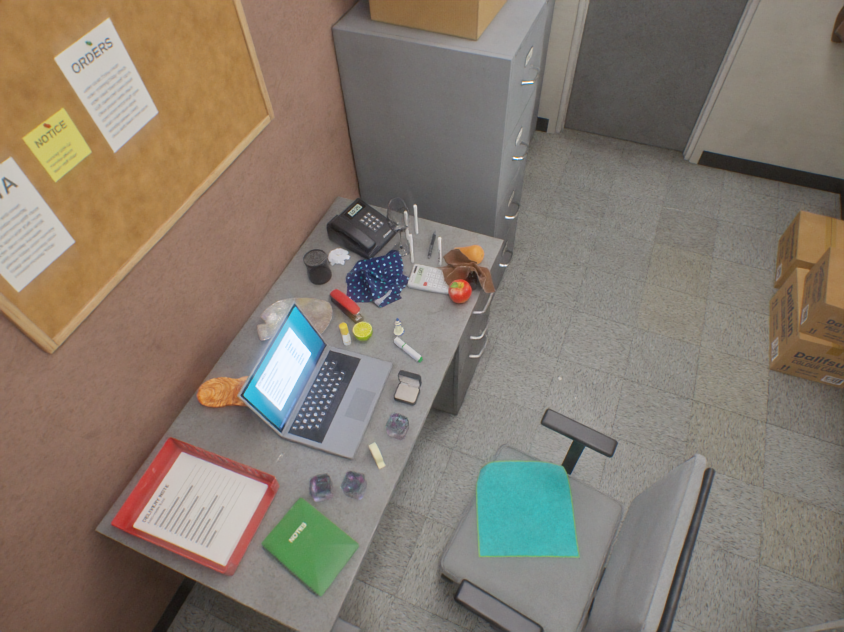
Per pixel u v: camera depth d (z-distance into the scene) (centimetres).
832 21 253.1
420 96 185.9
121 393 139.2
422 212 230.5
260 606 131.7
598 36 305.2
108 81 108.6
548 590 155.3
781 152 308.2
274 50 155.9
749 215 305.7
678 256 289.5
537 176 330.8
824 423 231.7
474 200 213.6
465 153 197.4
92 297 120.2
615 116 337.7
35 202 102.0
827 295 214.5
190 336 158.3
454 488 220.3
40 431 119.7
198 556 138.5
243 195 162.1
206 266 155.8
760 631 187.8
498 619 133.8
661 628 107.4
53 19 95.5
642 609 109.6
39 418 118.5
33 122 97.5
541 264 289.2
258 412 146.8
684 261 287.3
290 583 134.5
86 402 129.4
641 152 341.0
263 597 132.8
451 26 170.4
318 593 131.8
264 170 168.2
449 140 195.6
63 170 105.3
